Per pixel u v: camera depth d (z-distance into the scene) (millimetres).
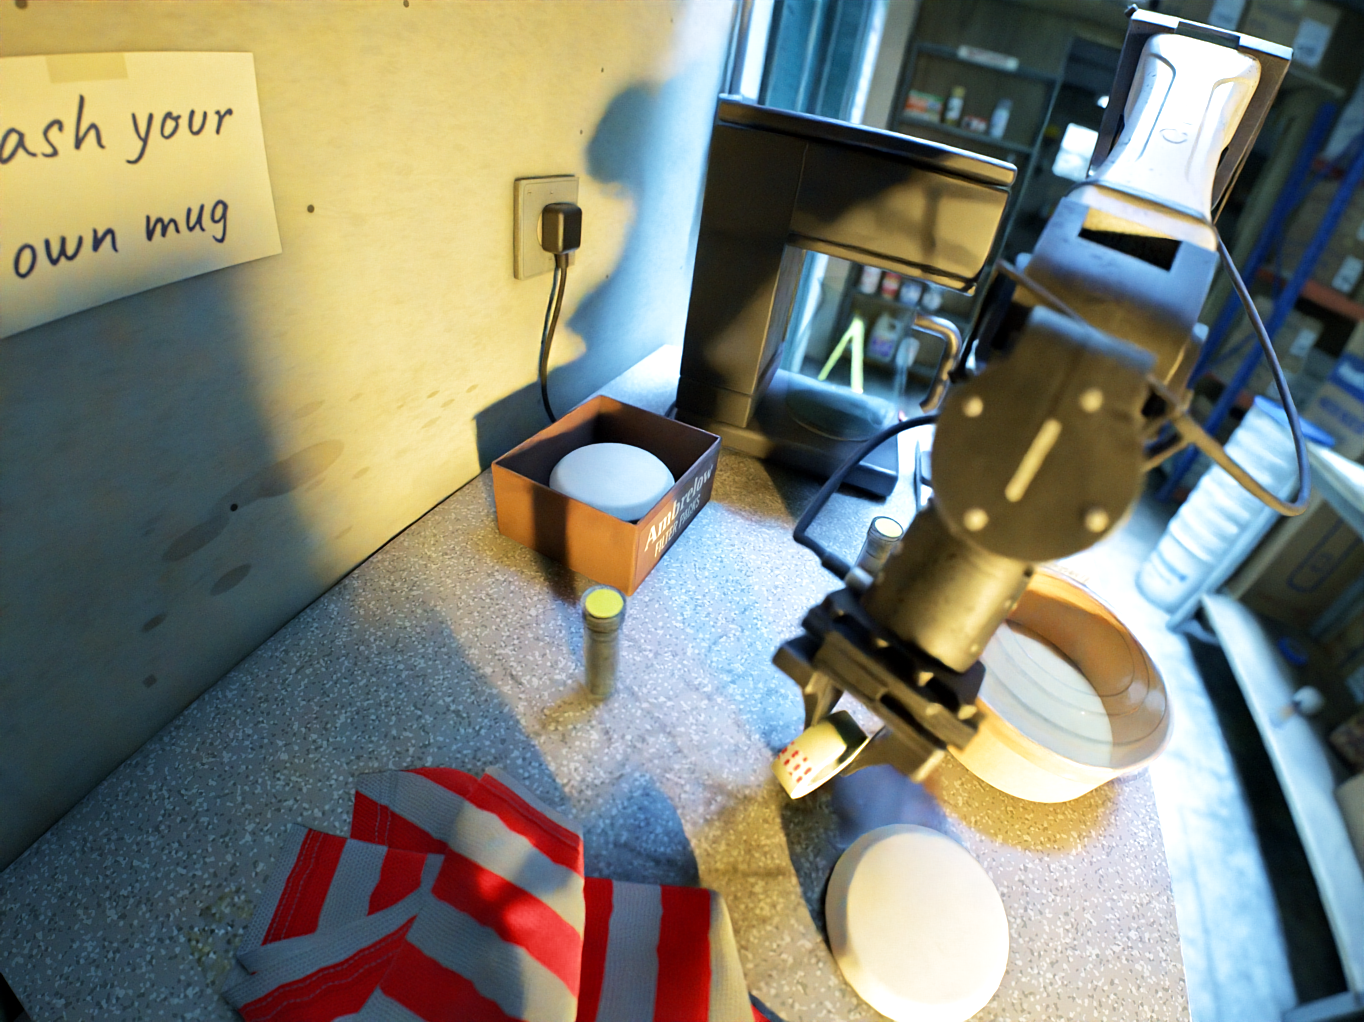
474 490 469
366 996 173
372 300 314
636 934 213
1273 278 2210
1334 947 842
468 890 203
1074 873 262
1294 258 1949
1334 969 799
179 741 243
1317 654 1459
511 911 194
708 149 700
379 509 385
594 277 561
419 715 294
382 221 297
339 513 348
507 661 336
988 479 135
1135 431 117
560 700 321
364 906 203
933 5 2283
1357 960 659
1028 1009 203
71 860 177
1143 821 290
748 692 346
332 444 324
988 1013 202
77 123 134
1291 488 1357
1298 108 1798
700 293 491
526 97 362
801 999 206
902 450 653
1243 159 236
